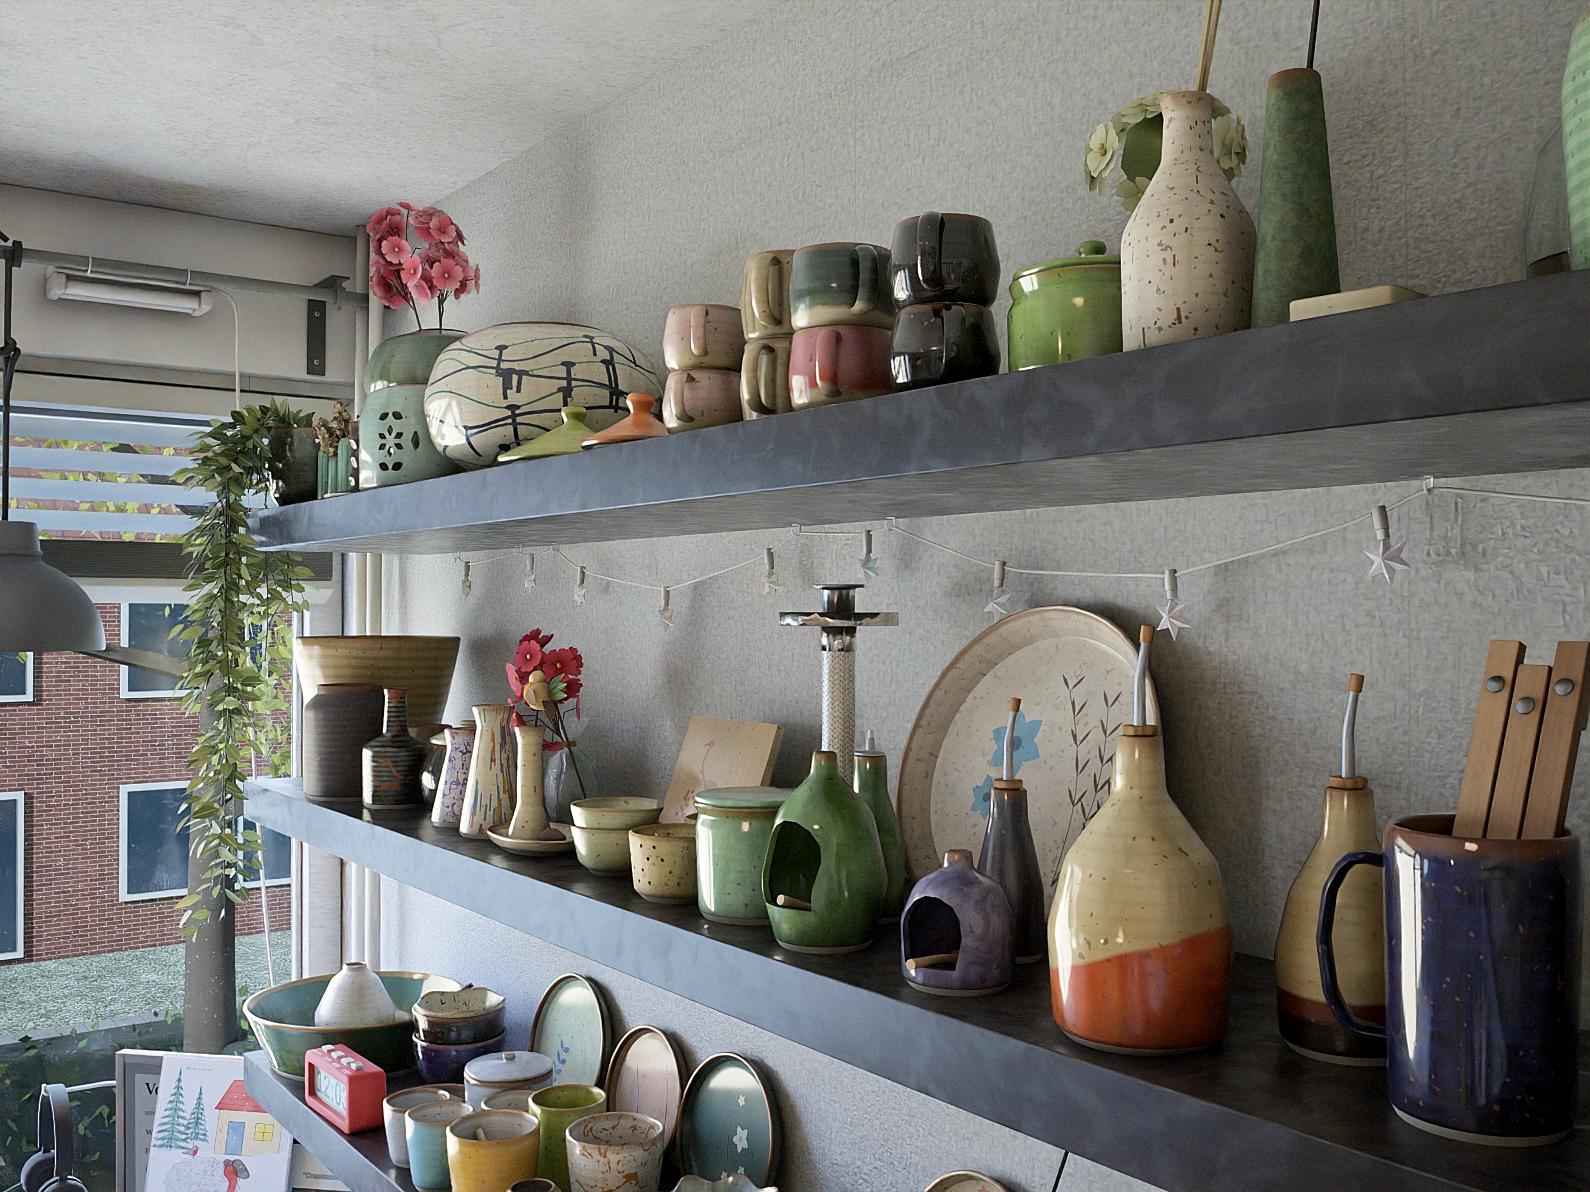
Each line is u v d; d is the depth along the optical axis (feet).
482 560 6.084
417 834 4.746
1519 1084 1.964
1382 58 2.871
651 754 5.115
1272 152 2.277
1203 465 2.532
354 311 7.368
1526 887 1.961
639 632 5.190
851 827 3.118
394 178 6.361
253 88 5.247
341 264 7.328
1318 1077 2.279
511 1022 6.002
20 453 6.588
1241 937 3.123
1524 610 2.635
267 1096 5.917
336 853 5.260
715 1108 4.676
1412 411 1.915
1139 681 2.521
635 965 3.530
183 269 6.519
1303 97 2.257
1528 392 1.790
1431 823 2.215
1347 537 2.928
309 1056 5.527
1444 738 2.756
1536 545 2.618
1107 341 2.585
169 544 6.933
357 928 7.087
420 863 4.623
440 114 5.535
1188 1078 2.277
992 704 3.650
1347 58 2.935
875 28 4.155
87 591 6.735
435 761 5.209
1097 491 3.092
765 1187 4.349
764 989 3.093
